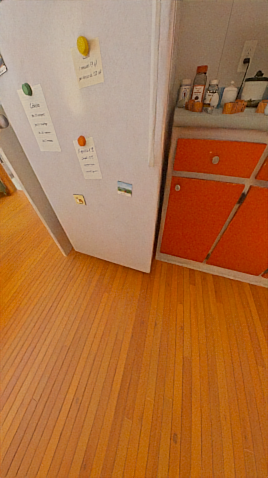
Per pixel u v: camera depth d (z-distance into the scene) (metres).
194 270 1.015
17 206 1.957
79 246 1.015
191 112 0.517
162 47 0.253
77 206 0.705
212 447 0.467
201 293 0.894
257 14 0.496
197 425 0.514
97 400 0.597
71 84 0.351
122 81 0.313
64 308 0.905
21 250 1.316
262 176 0.488
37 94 0.396
